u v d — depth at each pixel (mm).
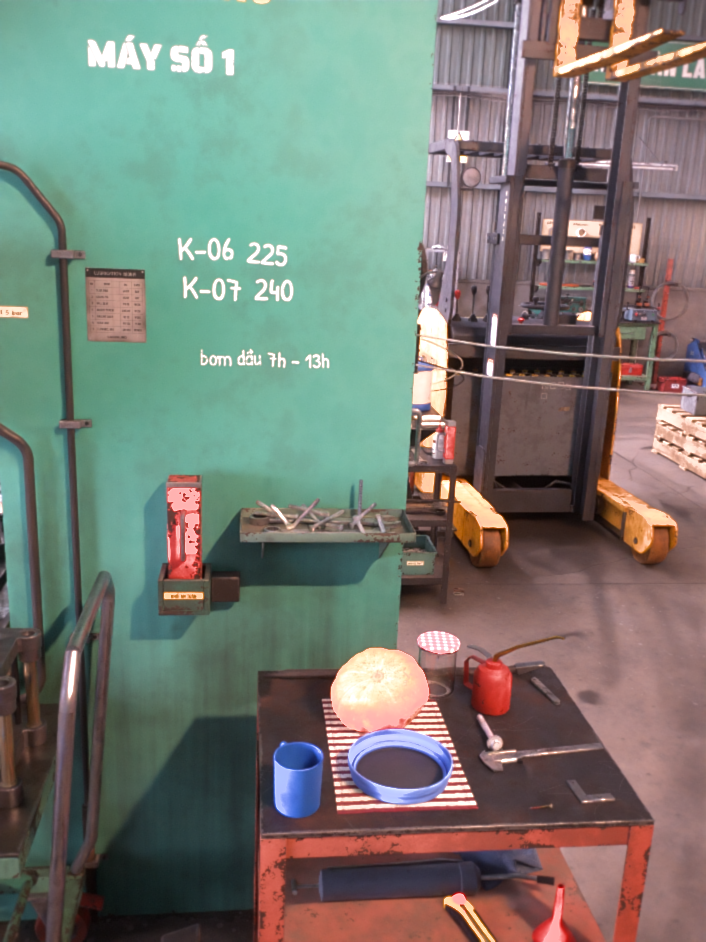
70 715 1469
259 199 1796
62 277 1777
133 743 2107
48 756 1792
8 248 1770
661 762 2995
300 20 1713
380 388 1932
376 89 1762
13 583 1964
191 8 1686
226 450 1933
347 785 1486
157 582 2001
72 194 1755
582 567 4725
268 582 2030
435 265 10135
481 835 1411
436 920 1643
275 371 1897
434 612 4089
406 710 1597
